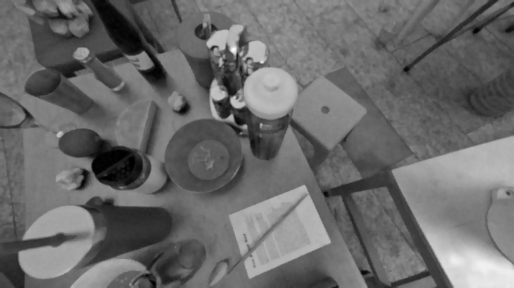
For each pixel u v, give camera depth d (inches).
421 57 41.61
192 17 17.24
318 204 16.91
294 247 15.85
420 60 42.37
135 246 12.07
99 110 19.59
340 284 15.12
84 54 16.58
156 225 13.86
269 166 17.92
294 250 15.79
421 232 16.79
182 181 15.43
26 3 22.35
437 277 16.71
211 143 17.82
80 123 19.15
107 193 17.14
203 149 17.52
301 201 16.77
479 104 42.42
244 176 17.63
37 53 25.46
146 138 18.13
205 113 19.52
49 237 8.19
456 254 16.10
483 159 18.51
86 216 8.88
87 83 20.53
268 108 9.40
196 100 19.97
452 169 18.21
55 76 17.73
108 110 19.59
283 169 17.84
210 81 19.23
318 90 30.51
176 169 15.94
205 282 15.13
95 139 17.17
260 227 16.30
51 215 8.90
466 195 17.51
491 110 41.73
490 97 39.92
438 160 18.46
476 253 16.15
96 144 17.26
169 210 16.72
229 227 16.33
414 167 18.25
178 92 20.25
